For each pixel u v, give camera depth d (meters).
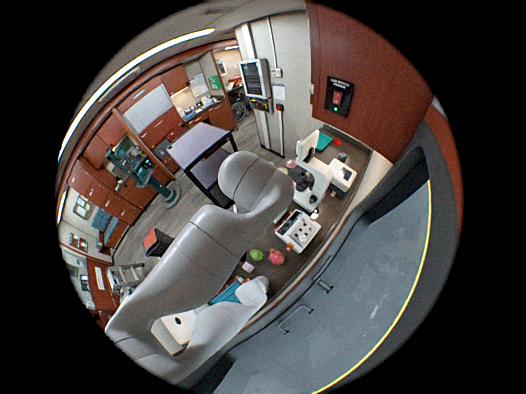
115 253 1.857
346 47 0.101
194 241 0.099
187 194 2.215
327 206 0.795
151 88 1.081
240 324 0.199
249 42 0.703
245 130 2.843
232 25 0.477
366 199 0.374
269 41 0.635
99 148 0.917
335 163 0.766
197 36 0.513
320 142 1.075
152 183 1.692
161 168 2.062
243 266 0.667
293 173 0.719
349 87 0.189
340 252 0.421
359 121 0.244
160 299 0.070
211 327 0.143
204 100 2.008
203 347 0.093
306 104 1.100
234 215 0.122
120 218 1.720
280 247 0.731
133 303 0.059
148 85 1.001
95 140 0.772
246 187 0.147
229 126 2.681
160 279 0.077
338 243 0.449
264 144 2.319
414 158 0.143
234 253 0.112
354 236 0.435
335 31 0.075
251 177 0.145
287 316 0.317
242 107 3.123
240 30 0.582
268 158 2.281
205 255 0.096
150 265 1.649
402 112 0.122
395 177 0.225
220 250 0.103
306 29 0.355
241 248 0.120
